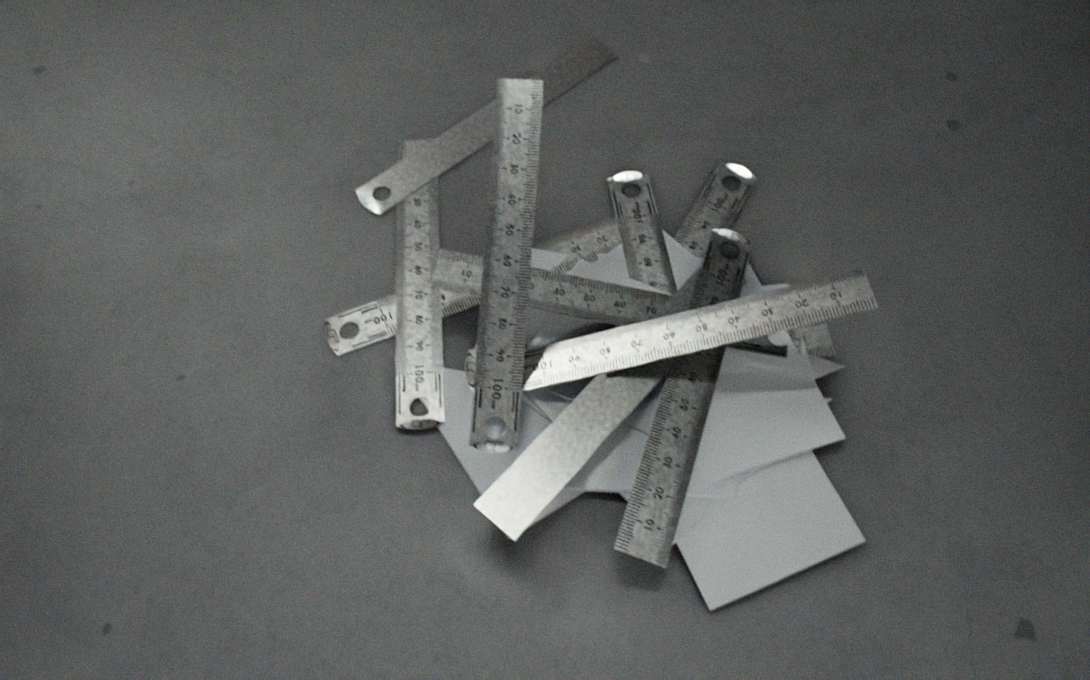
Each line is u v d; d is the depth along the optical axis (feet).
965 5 1.631
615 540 1.149
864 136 1.477
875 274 1.340
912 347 1.277
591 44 1.597
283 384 1.275
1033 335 1.281
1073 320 1.291
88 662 1.088
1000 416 1.219
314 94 1.558
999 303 1.309
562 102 1.532
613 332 1.227
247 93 1.564
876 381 1.251
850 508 1.160
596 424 1.161
